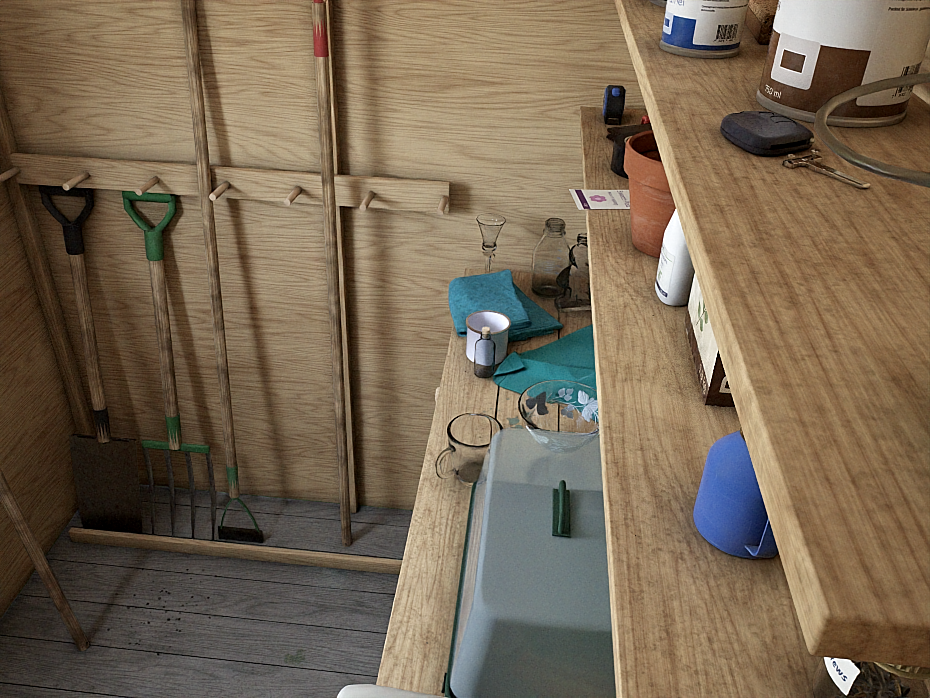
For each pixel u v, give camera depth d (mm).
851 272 392
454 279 1814
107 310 2167
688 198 464
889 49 555
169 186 1895
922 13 548
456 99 1771
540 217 1899
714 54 744
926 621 219
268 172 1852
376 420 2276
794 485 263
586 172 1383
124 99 1848
